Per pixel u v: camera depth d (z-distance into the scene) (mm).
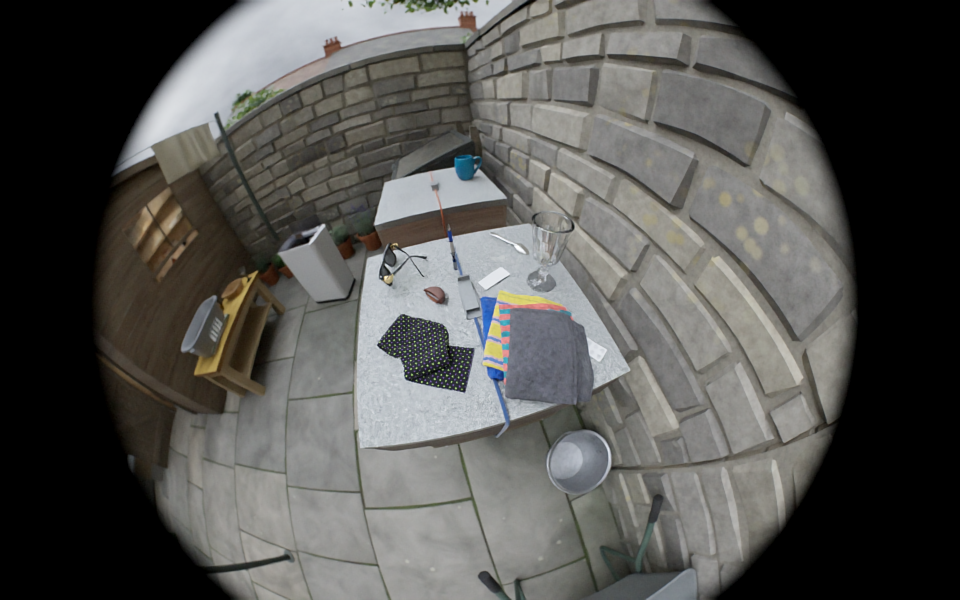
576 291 464
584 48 303
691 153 236
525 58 554
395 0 480
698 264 321
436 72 1143
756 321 184
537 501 764
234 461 734
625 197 477
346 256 2021
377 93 1159
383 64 970
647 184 377
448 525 709
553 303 438
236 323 995
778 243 118
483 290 482
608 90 346
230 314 1009
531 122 776
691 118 189
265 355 1347
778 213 104
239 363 1075
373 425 311
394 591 413
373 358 392
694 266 333
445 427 310
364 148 1510
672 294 399
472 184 874
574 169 639
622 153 410
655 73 198
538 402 325
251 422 967
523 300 426
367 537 628
